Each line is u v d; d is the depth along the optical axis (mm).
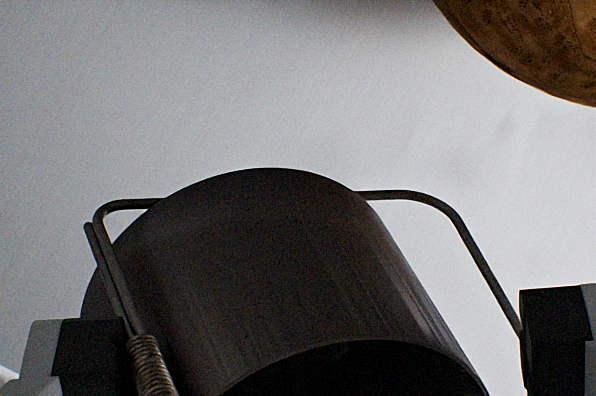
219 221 283
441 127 490
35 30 429
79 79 436
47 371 253
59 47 432
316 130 471
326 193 295
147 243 287
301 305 264
